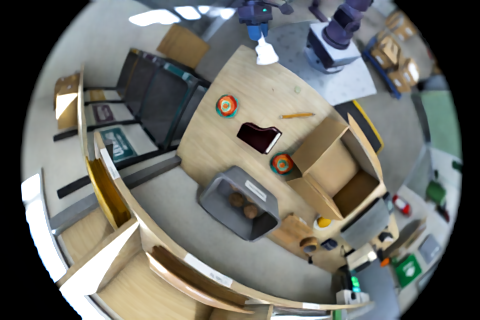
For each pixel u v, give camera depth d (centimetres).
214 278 13.7
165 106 73.7
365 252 38.1
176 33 71.3
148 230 13.8
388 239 32.7
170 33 67.3
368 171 30.9
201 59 122.6
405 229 46.0
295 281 45.7
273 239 61.9
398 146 77.3
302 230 51.6
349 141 31.1
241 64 40.2
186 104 51.1
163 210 41.6
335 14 11.5
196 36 88.9
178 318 12.3
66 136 15.8
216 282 13.5
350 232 42.7
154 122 70.1
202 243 41.7
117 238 9.5
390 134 80.2
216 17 92.2
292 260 59.0
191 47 98.3
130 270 15.9
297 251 60.7
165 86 60.8
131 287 12.2
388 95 65.8
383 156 92.0
